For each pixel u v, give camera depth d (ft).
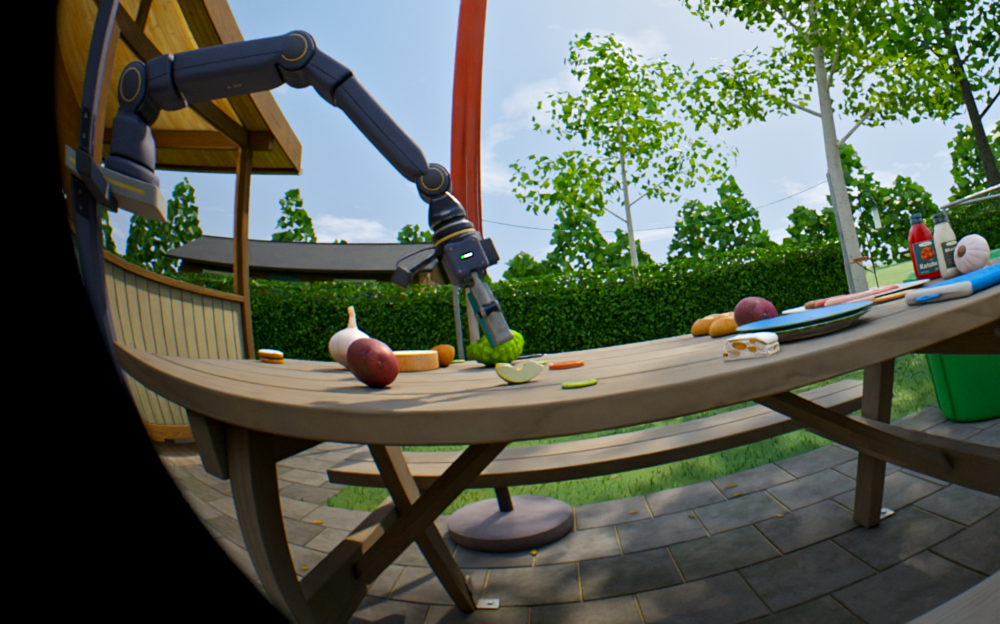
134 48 3.608
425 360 2.447
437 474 2.896
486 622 2.319
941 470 2.959
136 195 0.970
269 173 8.770
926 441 3.273
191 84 1.411
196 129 6.933
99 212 0.736
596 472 3.434
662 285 23.431
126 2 4.119
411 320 17.893
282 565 0.618
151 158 1.181
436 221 1.983
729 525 4.694
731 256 25.057
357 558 1.426
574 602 2.971
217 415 0.797
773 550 3.984
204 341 4.502
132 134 1.047
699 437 4.022
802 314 2.877
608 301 22.121
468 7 6.864
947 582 2.881
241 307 6.221
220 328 5.212
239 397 0.905
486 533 3.871
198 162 7.536
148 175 1.110
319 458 5.577
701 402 1.656
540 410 1.432
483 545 3.746
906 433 3.557
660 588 3.336
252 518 0.658
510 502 4.602
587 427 1.469
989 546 3.258
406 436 1.193
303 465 4.917
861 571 3.344
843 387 5.115
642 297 22.822
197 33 5.652
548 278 21.427
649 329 21.990
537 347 19.711
